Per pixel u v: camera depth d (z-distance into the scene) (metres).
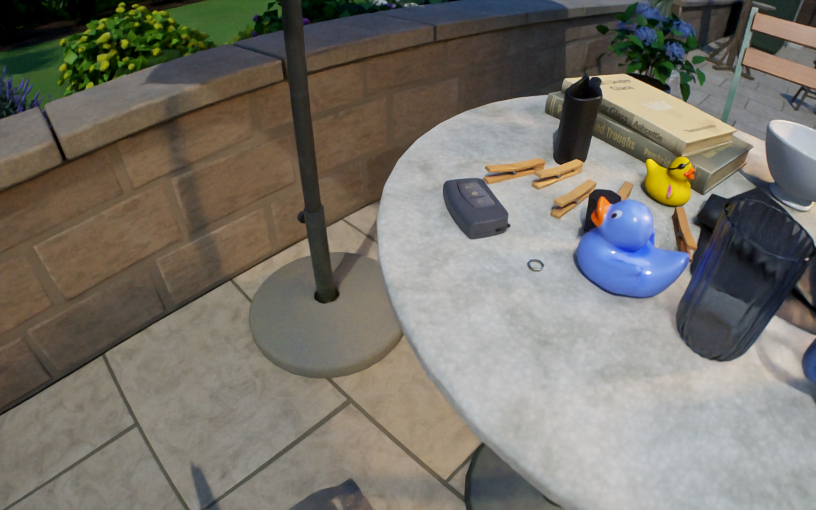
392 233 0.379
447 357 0.282
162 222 1.093
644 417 0.248
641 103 0.529
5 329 0.848
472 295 0.326
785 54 5.390
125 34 1.328
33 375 0.943
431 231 0.383
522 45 1.947
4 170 0.708
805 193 0.416
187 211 1.137
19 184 0.762
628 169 0.487
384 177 1.692
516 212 0.409
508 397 0.260
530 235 0.383
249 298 1.302
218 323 1.217
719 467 0.218
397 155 1.688
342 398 1.059
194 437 0.941
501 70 1.921
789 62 0.986
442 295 0.325
